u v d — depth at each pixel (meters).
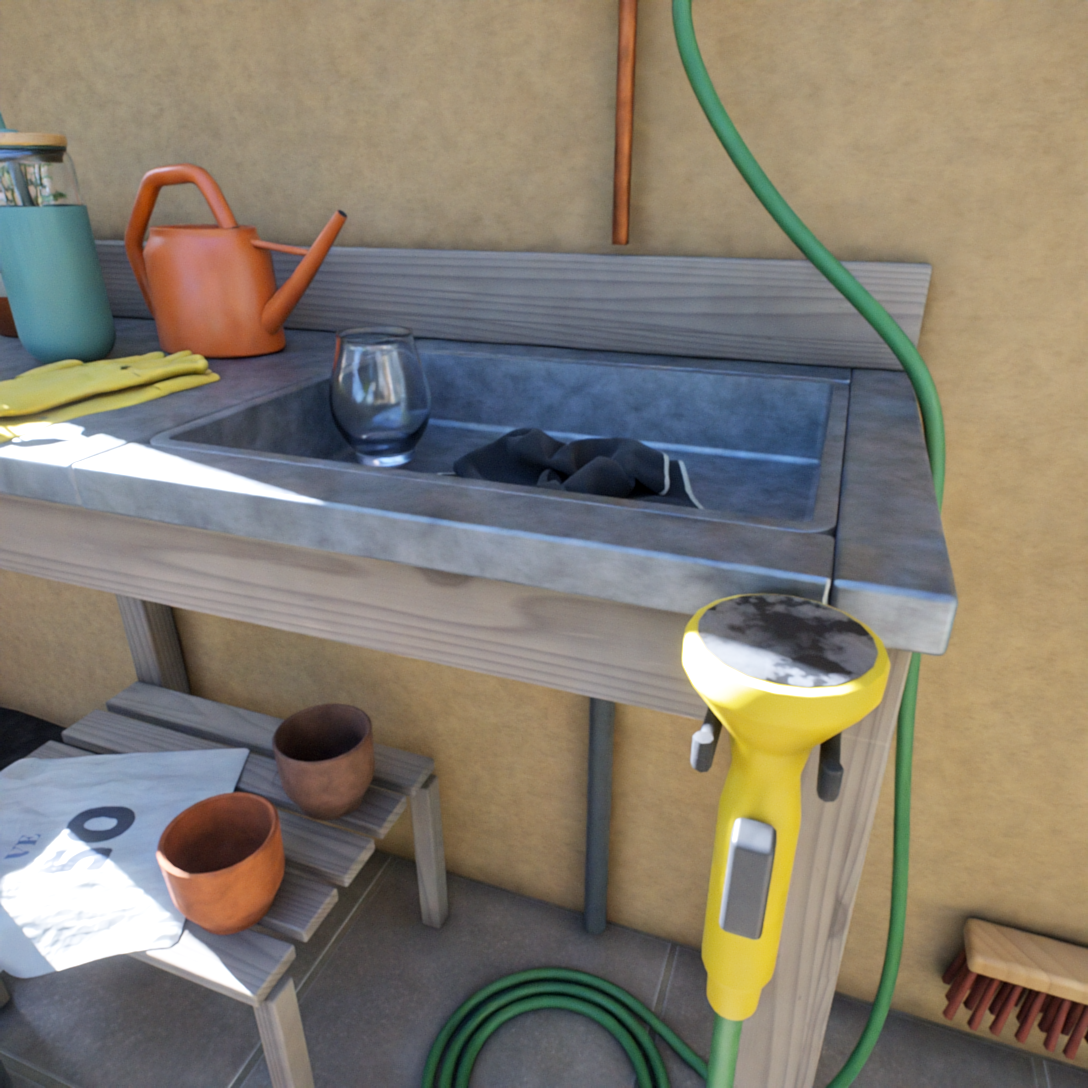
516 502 0.418
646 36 0.679
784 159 0.680
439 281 0.811
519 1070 0.949
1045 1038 0.883
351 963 1.079
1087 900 0.859
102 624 1.283
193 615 1.194
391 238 0.837
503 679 1.028
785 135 0.672
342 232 0.854
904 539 0.373
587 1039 0.983
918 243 0.670
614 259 0.741
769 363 0.729
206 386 0.655
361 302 0.853
